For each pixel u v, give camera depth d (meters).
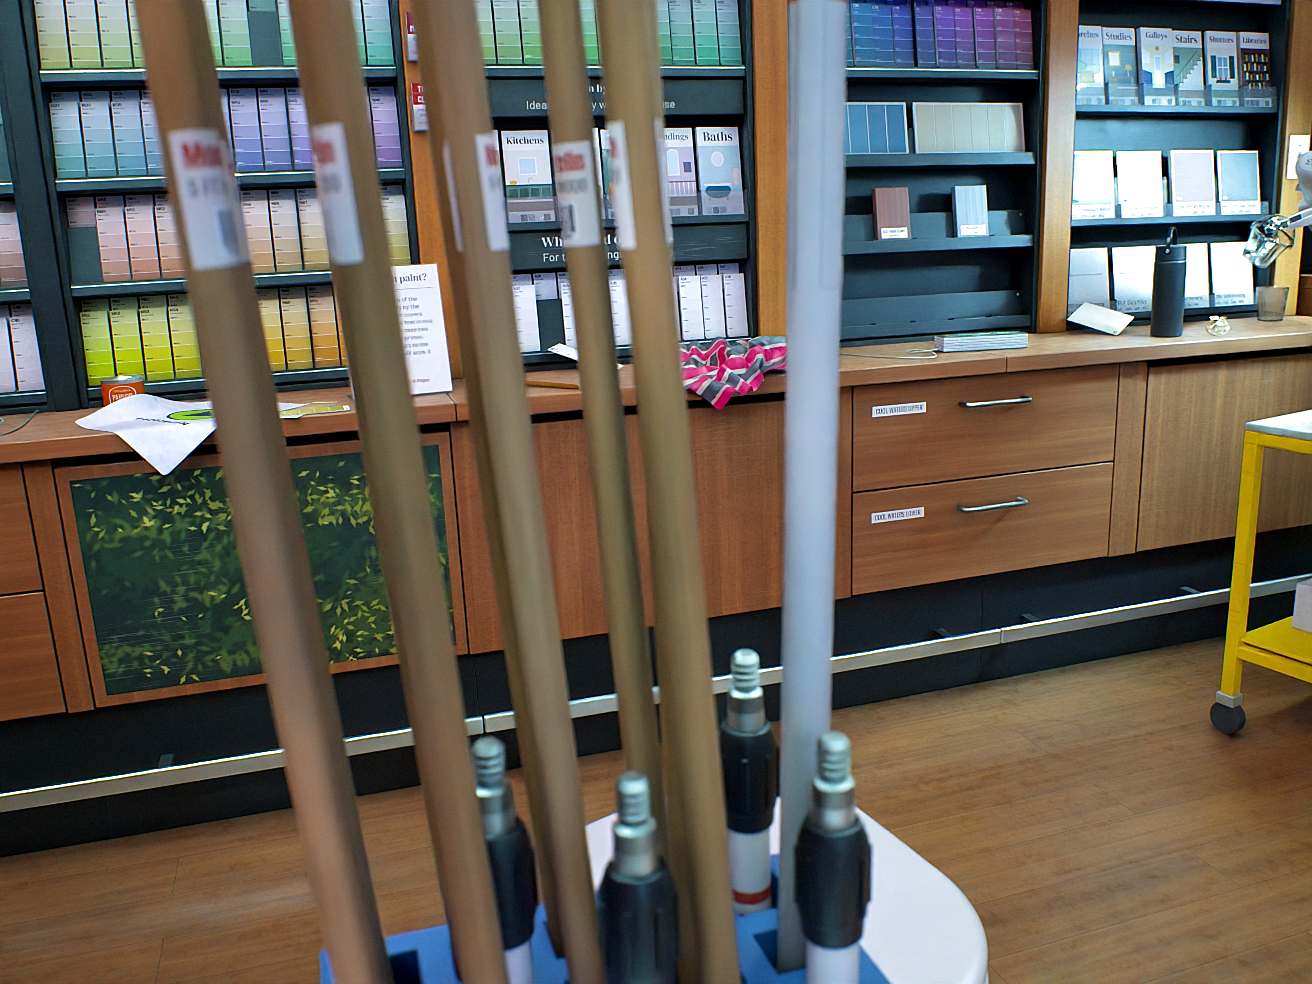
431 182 2.226
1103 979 1.570
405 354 0.474
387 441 0.472
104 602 1.924
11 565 1.863
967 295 2.733
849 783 0.597
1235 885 1.772
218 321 0.455
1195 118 2.880
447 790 0.518
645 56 0.476
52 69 1.994
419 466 0.483
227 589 1.985
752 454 2.249
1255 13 2.867
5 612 1.877
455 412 2.016
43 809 1.998
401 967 0.713
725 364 2.111
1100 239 2.870
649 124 0.482
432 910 1.803
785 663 0.656
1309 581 2.253
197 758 2.066
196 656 1.994
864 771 2.205
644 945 0.562
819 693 0.652
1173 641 2.759
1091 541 2.568
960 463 2.408
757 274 2.498
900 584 2.429
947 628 2.532
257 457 0.472
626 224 0.493
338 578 2.043
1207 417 2.596
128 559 1.921
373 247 0.453
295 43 0.565
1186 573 2.723
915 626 2.503
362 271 0.453
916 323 2.663
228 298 0.455
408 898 1.838
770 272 2.494
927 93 2.629
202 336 0.457
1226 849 1.874
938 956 1.009
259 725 2.089
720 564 2.281
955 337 2.446
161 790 2.058
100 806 2.029
